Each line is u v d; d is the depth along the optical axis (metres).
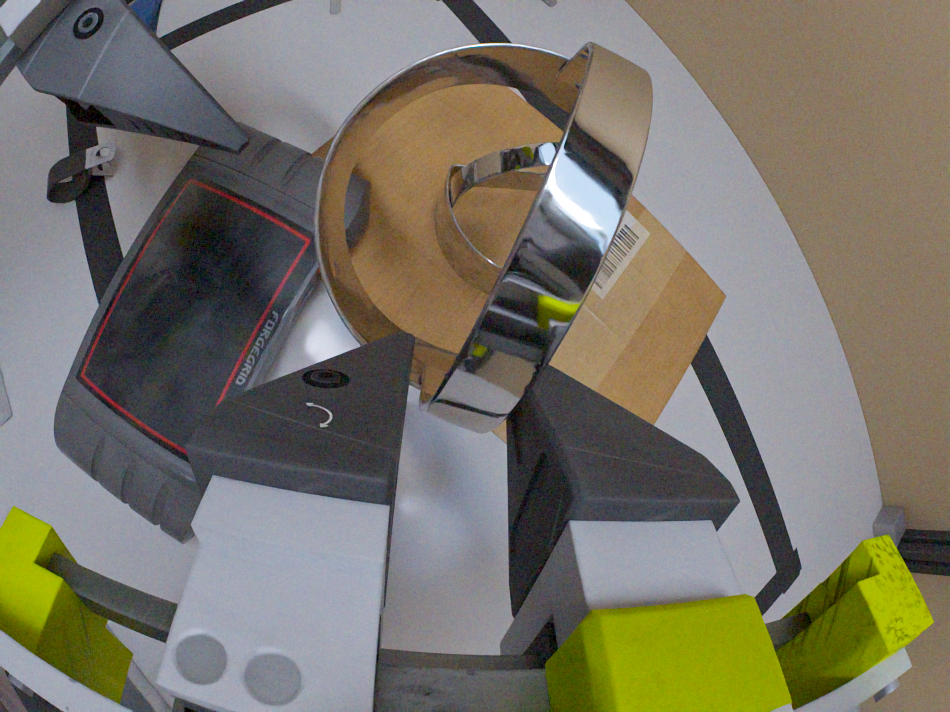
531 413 0.080
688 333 0.326
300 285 0.225
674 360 0.319
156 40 0.056
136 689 0.175
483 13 0.330
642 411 0.306
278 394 0.063
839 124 0.276
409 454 0.266
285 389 0.065
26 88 0.203
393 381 0.077
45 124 0.213
